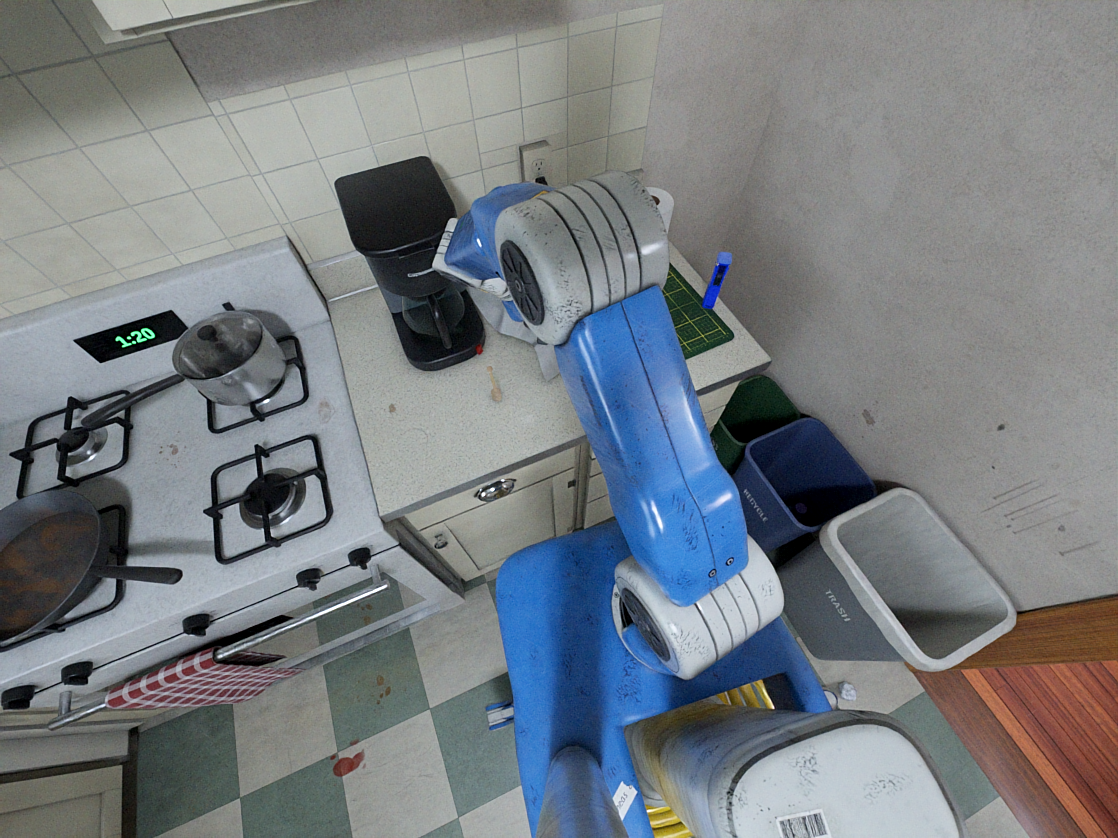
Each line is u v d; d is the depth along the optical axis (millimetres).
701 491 341
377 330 1102
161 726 1475
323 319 1131
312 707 1496
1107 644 930
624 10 917
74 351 954
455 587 1490
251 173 881
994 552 1113
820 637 1433
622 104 1072
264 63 763
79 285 910
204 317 1013
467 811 1353
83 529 831
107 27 465
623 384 311
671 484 336
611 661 495
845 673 1509
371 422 972
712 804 280
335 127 877
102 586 824
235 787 1391
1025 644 1099
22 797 1060
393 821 1344
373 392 1011
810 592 1388
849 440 1426
